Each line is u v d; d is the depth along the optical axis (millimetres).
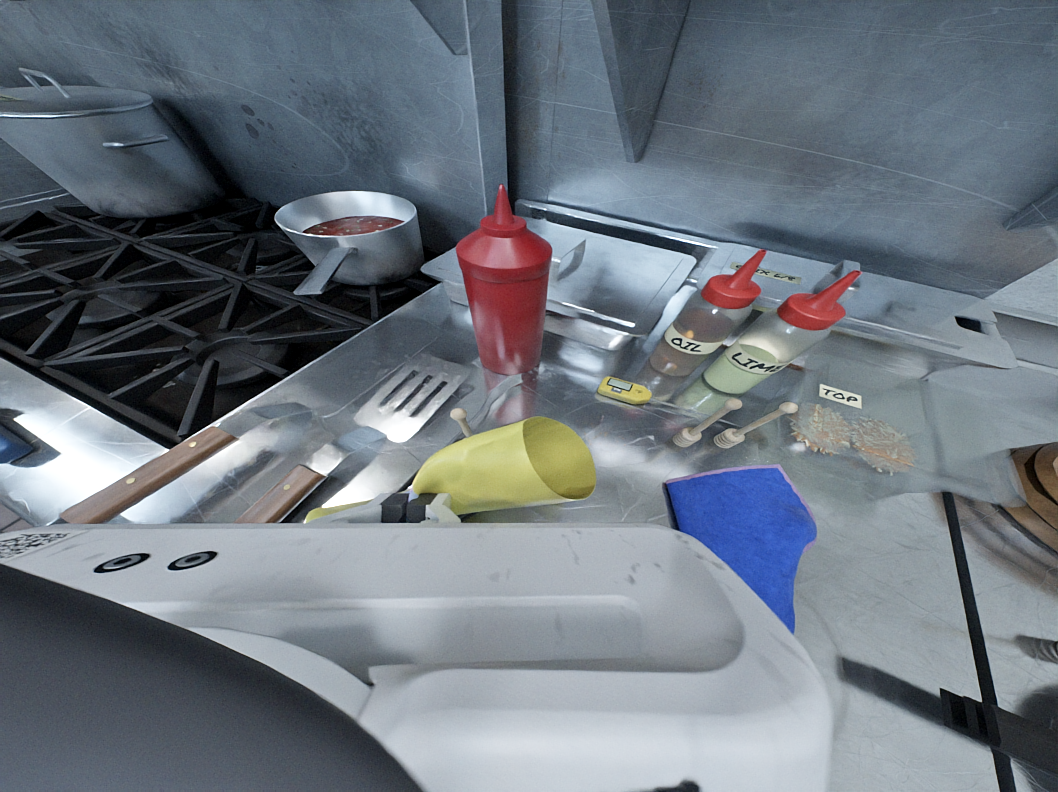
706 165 446
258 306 600
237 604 66
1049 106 303
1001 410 411
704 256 524
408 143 493
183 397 462
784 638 54
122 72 608
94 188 598
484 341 353
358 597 68
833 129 370
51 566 76
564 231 529
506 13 399
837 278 411
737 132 405
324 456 301
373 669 51
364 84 445
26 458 312
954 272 435
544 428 216
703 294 316
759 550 274
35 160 561
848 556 288
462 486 149
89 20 540
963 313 379
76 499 290
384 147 516
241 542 88
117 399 386
